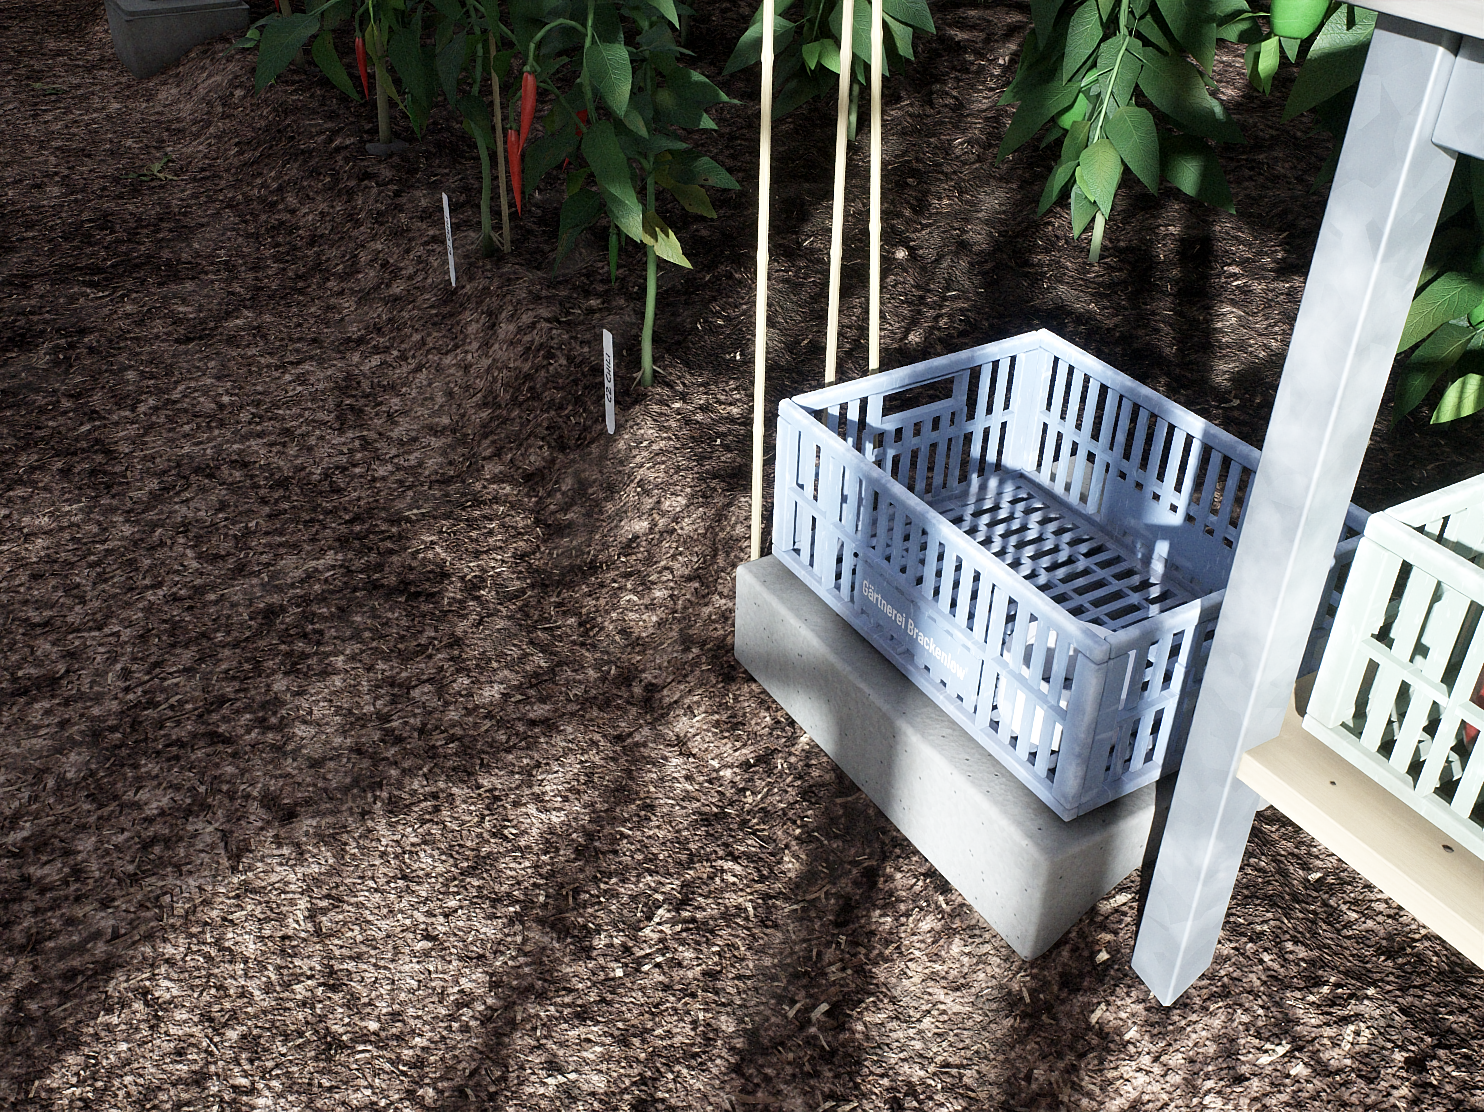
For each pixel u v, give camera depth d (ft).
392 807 4.190
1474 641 2.604
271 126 8.561
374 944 3.780
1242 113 8.773
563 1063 3.483
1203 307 6.444
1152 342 6.090
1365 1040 3.261
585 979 3.693
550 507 5.437
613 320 6.158
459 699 4.585
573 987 3.672
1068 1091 3.404
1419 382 4.772
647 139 4.889
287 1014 3.594
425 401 6.172
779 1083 3.461
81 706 4.520
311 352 6.552
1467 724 2.880
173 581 5.074
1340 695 2.906
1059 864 3.442
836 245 4.213
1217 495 5.062
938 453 4.503
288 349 6.570
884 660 4.019
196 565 5.159
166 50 9.752
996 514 4.571
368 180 7.682
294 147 8.204
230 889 3.920
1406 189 2.333
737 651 4.546
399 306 6.768
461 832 4.112
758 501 4.626
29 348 6.519
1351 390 2.540
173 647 4.771
